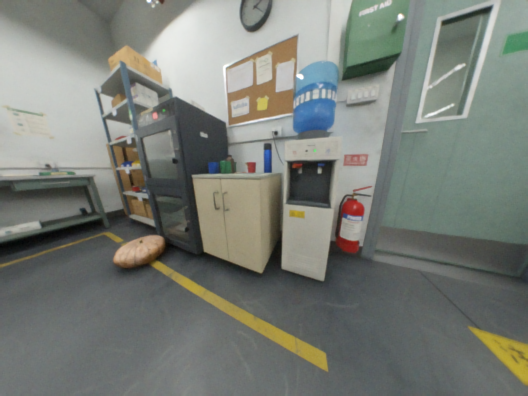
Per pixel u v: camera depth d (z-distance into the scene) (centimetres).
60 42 134.3
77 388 37.3
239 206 72.9
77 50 145.3
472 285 69.4
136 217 159.6
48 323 54.1
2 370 40.3
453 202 78.3
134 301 65.0
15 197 119.2
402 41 56.1
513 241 70.4
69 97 143.7
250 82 101.1
